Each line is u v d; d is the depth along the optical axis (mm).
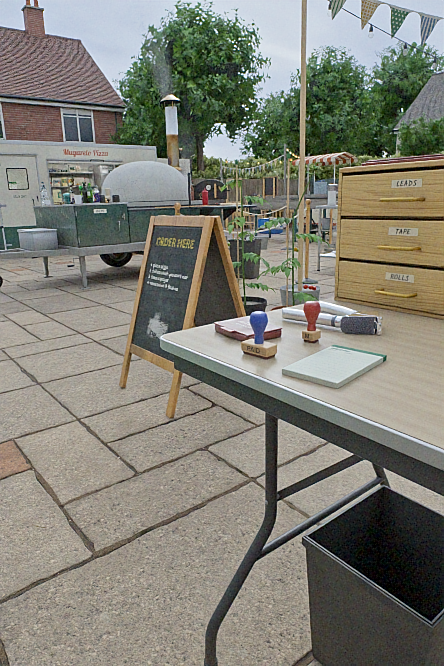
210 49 17343
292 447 1890
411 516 1027
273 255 8537
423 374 576
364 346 693
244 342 669
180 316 2190
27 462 1842
